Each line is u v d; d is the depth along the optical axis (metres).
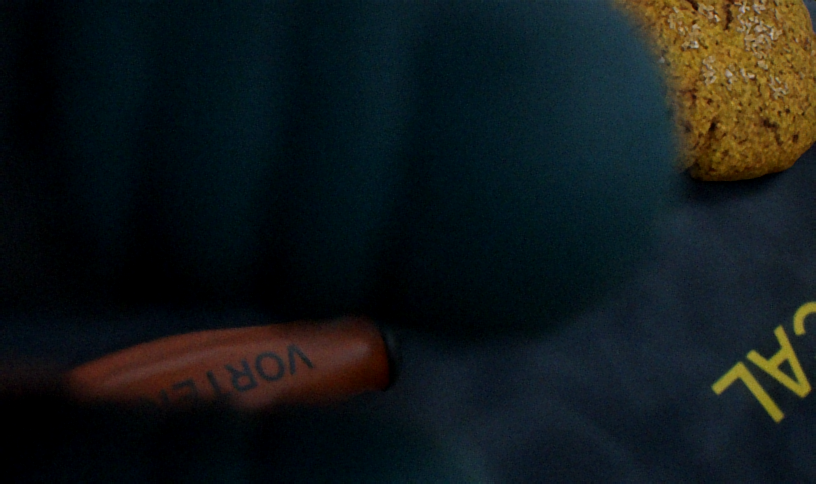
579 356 0.195
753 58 0.223
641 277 0.209
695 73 0.216
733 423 0.200
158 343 0.148
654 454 0.191
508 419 0.184
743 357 0.208
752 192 0.230
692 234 0.219
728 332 0.210
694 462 0.193
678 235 0.217
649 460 0.190
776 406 0.205
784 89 0.225
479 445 0.180
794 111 0.225
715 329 0.209
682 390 0.199
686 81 0.215
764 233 0.226
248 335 0.153
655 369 0.199
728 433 0.198
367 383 0.161
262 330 0.156
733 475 0.194
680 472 0.191
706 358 0.205
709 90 0.216
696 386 0.201
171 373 0.142
